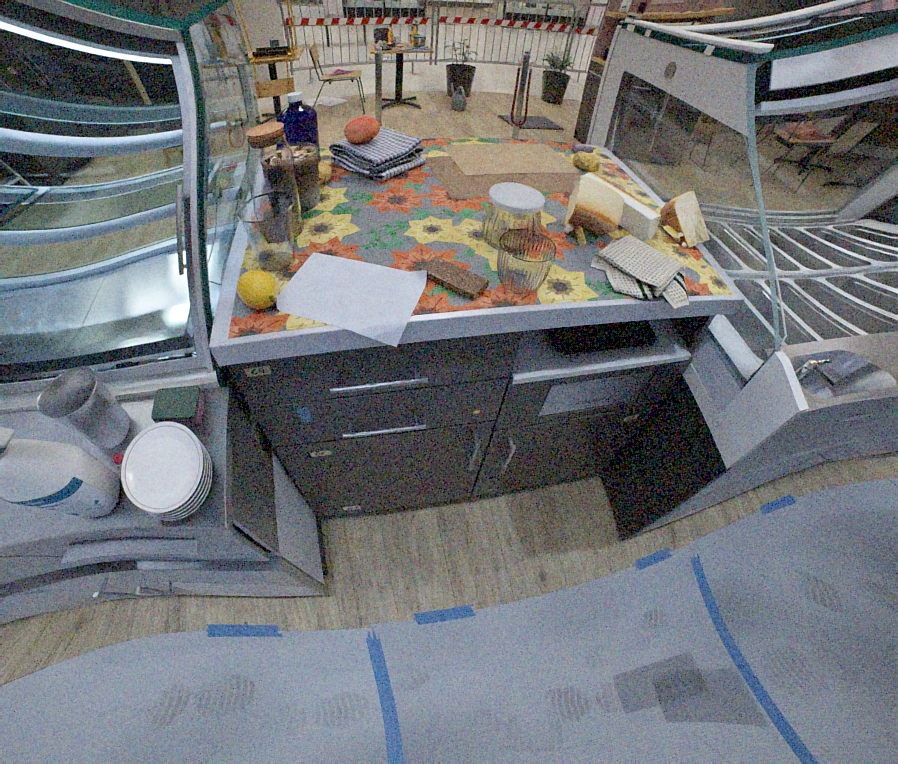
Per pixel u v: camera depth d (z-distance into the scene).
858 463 1.635
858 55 0.675
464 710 1.051
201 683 1.044
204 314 0.653
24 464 0.415
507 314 0.666
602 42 2.799
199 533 0.564
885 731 1.107
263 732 0.987
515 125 3.182
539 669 1.139
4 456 0.404
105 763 0.969
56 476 0.441
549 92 4.252
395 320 0.641
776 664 1.149
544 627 1.238
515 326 0.694
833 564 1.349
